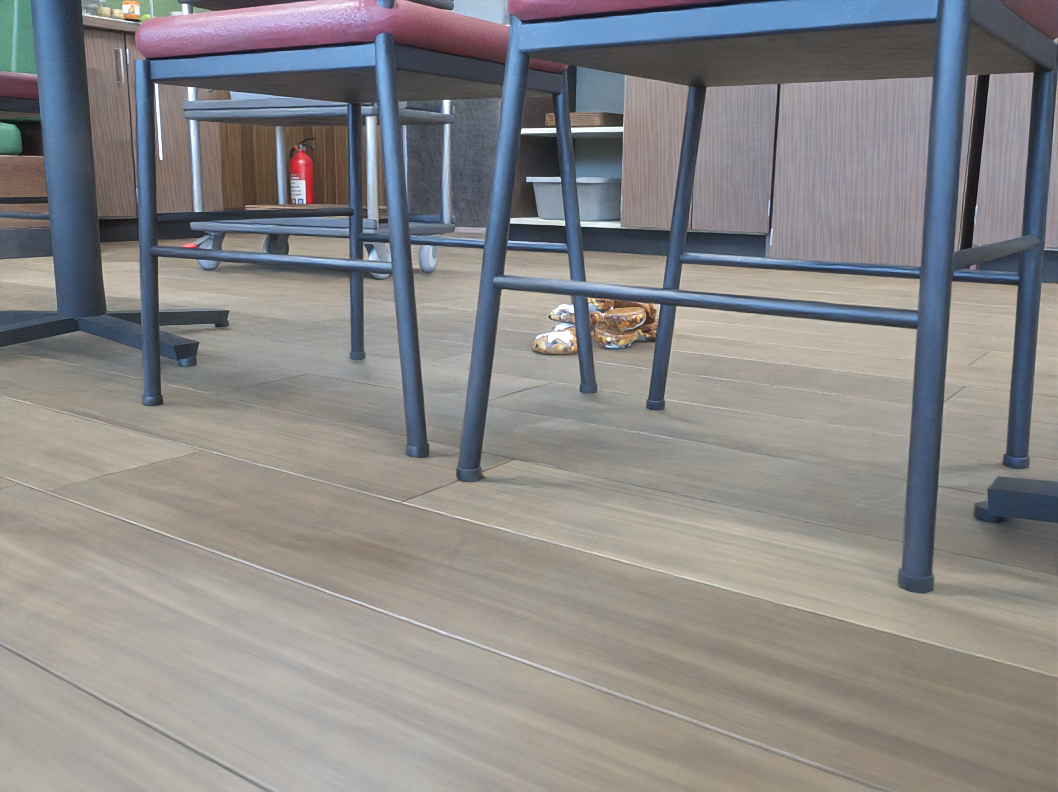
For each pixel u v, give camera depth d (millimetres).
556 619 676
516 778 497
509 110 890
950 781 499
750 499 934
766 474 1013
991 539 837
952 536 843
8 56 3294
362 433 1153
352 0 1002
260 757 512
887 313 715
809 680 598
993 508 869
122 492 930
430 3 2838
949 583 745
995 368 1609
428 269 3024
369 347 1727
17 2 3266
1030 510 851
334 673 599
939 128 673
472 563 771
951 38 661
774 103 3444
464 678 595
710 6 767
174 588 718
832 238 3305
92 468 1005
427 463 1037
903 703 573
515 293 2550
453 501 917
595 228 4037
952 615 690
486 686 586
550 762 511
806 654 630
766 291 2669
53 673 596
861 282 2936
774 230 3416
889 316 715
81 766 502
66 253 1640
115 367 1522
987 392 1423
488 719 550
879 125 3158
